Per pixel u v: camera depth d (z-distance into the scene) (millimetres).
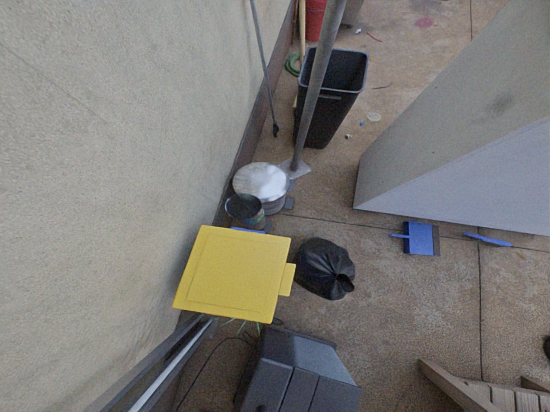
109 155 287
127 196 339
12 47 172
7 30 167
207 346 921
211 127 583
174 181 465
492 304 977
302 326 946
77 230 269
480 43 466
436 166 507
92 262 304
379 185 799
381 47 1457
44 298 249
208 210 726
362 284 1000
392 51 1447
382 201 846
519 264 1031
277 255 531
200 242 540
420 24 1525
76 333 308
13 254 208
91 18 224
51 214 234
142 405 454
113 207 316
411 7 1580
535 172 458
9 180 191
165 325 613
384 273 1015
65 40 206
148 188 385
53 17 193
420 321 955
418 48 1456
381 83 1363
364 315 961
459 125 466
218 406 858
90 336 336
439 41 1477
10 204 196
